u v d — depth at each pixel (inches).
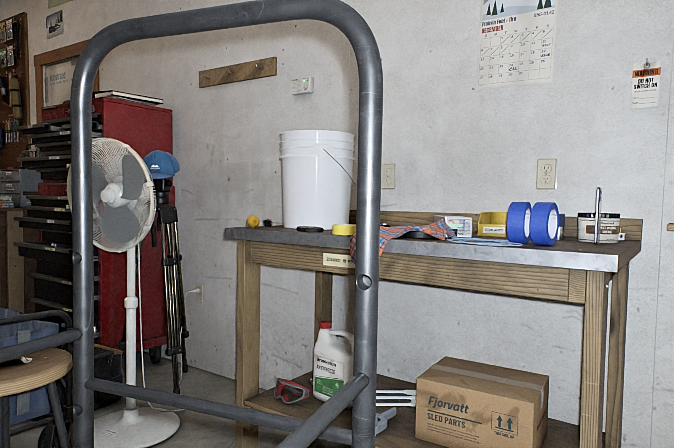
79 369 31.32
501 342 75.58
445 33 78.91
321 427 18.95
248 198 105.34
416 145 82.46
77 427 31.55
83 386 31.45
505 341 75.23
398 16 83.53
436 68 79.97
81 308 31.12
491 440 59.33
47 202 111.50
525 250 49.26
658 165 63.44
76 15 141.20
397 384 82.98
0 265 124.81
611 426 64.09
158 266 115.83
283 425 26.08
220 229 110.69
